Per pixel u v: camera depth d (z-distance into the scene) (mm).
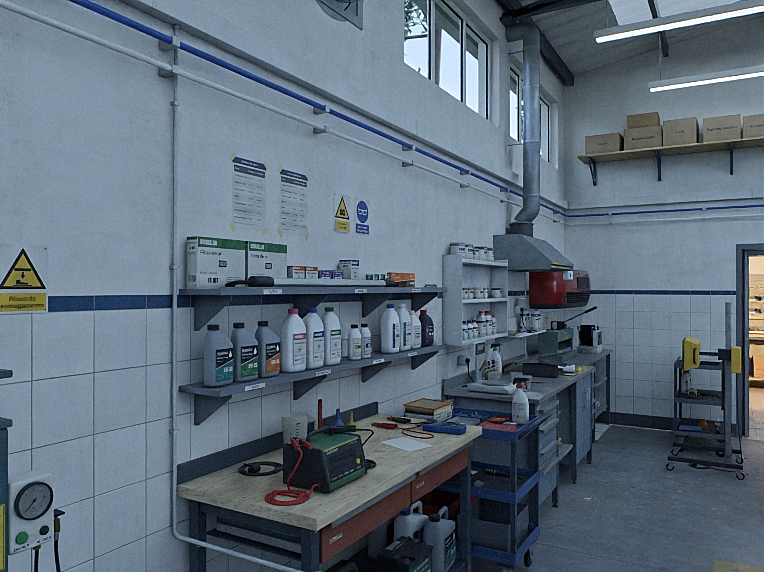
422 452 2636
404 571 2672
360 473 2278
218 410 2396
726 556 3603
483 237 4983
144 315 2094
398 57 3712
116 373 1997
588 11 5818
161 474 2156
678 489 4812
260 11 2618
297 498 2032
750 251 6580
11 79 1704
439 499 3757
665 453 5864
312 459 2127
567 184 7396
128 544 2035
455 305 4208
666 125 6510
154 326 2131
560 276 5886
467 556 3081
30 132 1751
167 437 2178
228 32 2366
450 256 4229
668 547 3733
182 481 2212
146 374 2102
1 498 1369
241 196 2510
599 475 5179
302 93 2875
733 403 6490
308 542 1938
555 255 5341
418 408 3442
